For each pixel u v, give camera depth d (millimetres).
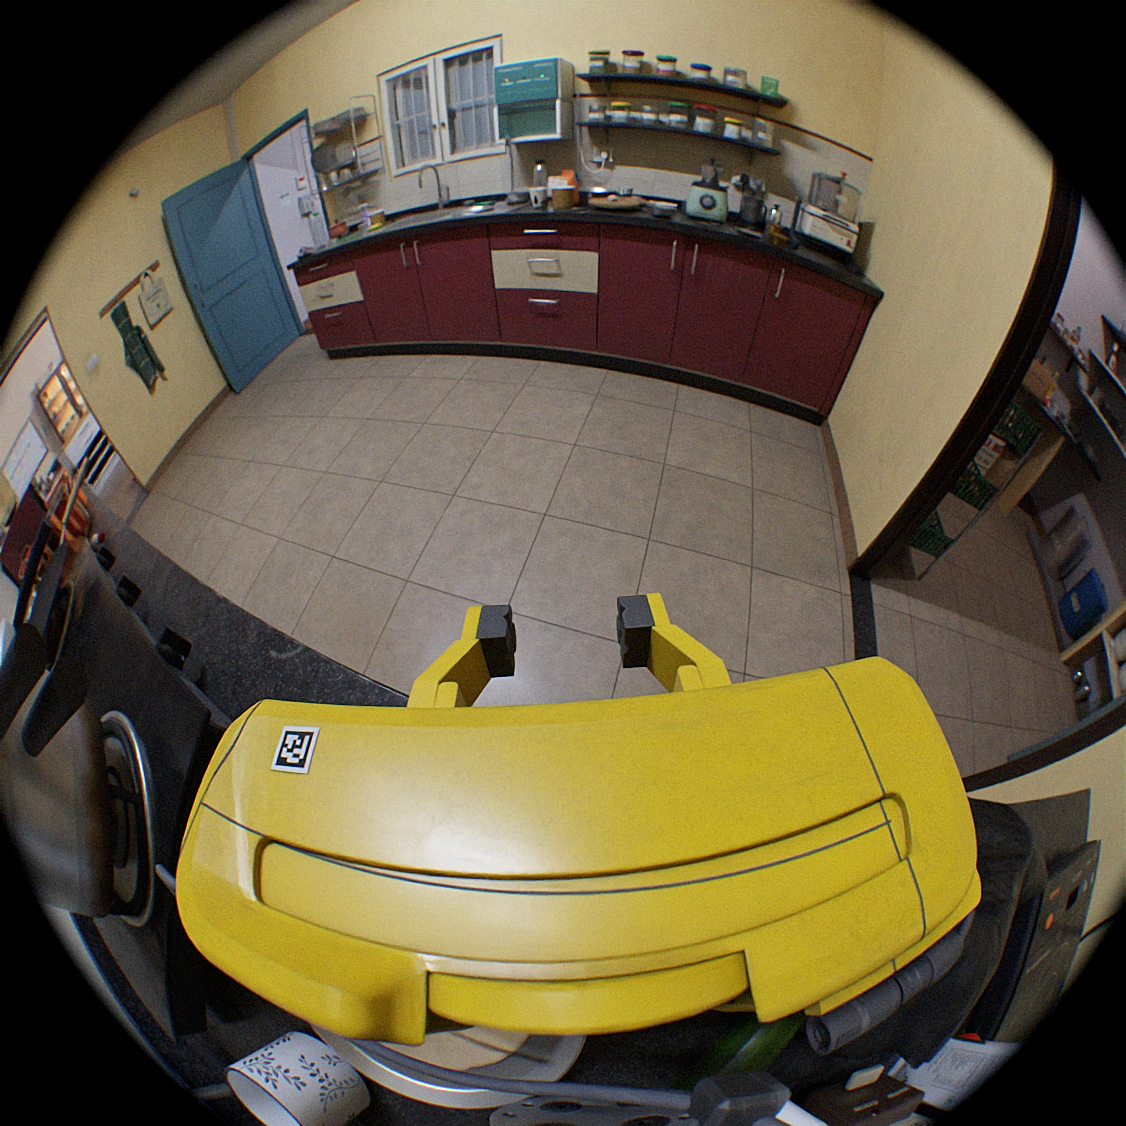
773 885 52
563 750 76
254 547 1406
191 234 981
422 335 1974
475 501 1493
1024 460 654
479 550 1378
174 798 136
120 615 201
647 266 1397
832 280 1128
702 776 70
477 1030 128
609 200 1247
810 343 1422
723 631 1222
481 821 64
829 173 958
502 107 961
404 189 1535
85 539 267
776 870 54
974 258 422
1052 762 250
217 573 1337
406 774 71
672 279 1417
